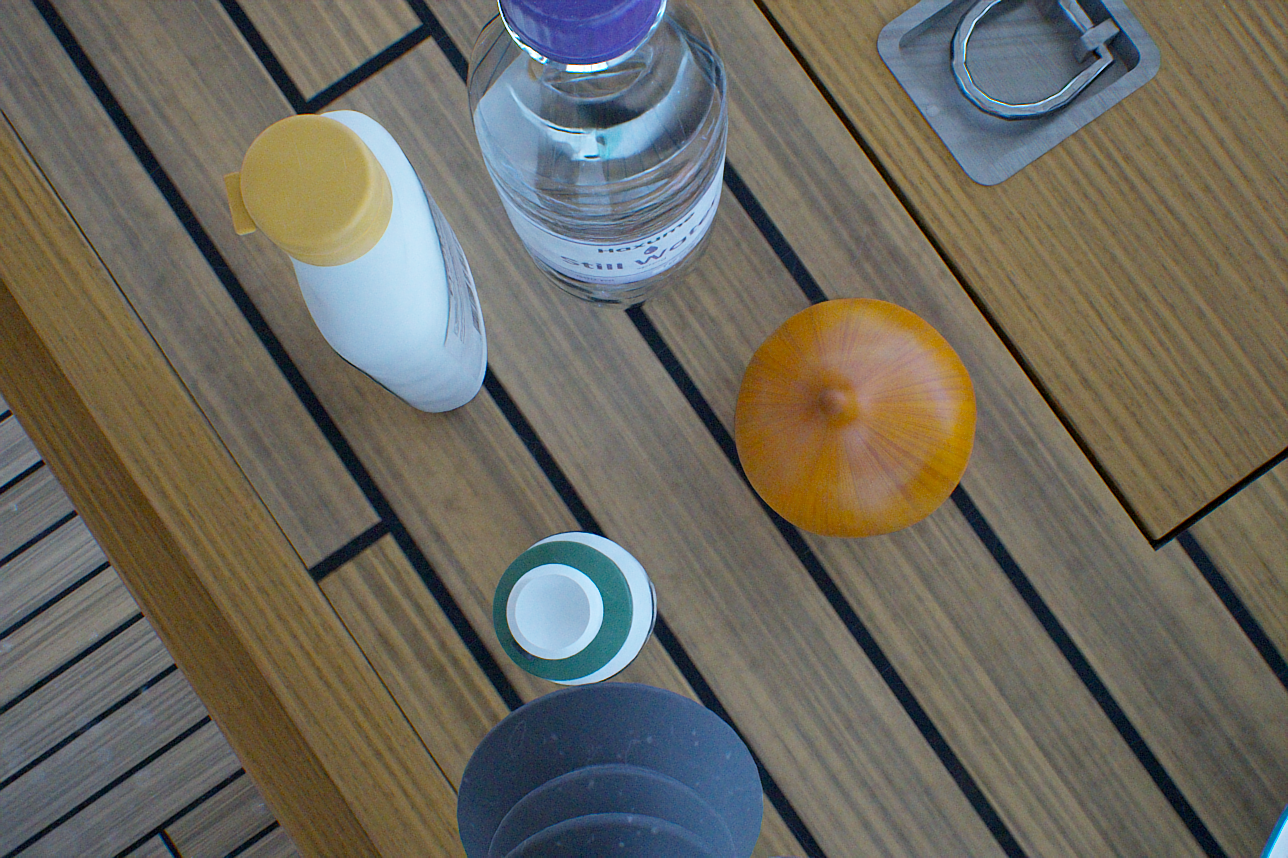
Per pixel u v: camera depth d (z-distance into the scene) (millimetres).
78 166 510
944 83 525
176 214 508
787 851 485
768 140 509
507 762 119
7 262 506
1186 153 508
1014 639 491
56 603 1231
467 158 509
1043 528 495
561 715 119
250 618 493
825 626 492
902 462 438
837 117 510
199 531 496
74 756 1218
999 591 493
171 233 507
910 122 509
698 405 500
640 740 118
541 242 419
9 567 1235
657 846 108
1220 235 504
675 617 493
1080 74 512
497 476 498
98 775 1217
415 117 511
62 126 512
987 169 507
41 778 1217
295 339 503
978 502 496
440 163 509
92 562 1235
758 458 452
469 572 495
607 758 117
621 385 501
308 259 352
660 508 496
